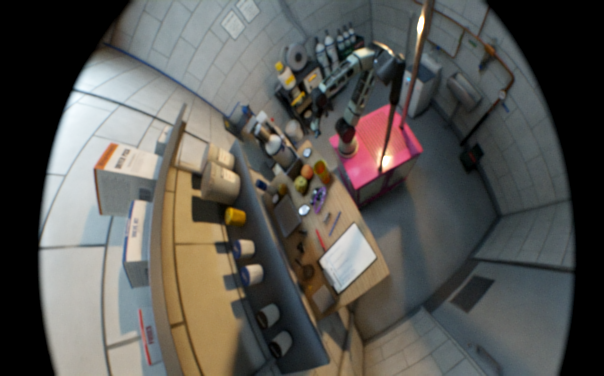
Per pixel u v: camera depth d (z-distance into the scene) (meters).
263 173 1.245
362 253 0.656
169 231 0.255
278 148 0.559
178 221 0.295
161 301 0.082
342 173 1.222
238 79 0.778
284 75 0.807
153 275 0.081
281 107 1.395
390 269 1.294
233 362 0.287
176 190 0.310
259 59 0.701
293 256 0.858
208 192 0.340
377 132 0.754
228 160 0.448
